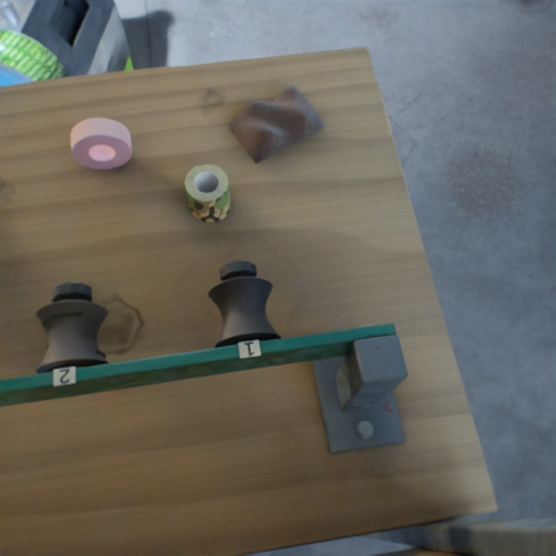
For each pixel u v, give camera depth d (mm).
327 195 707
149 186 706
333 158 728
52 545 549
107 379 479
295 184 712
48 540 551
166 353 625
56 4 1418
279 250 676
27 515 559
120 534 555
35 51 1328
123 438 589
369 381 472
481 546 418
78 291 512
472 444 595
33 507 562
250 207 698
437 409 608
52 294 518
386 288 660
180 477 576
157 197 700
